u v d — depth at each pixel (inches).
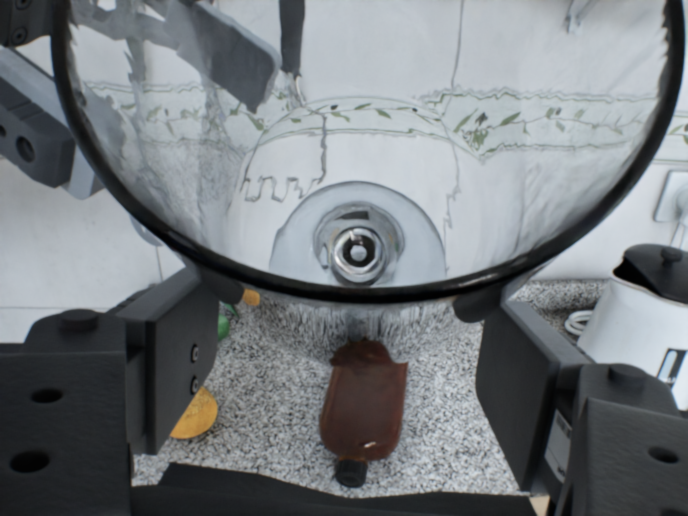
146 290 3.96
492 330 4.12
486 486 21.87
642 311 20.52
